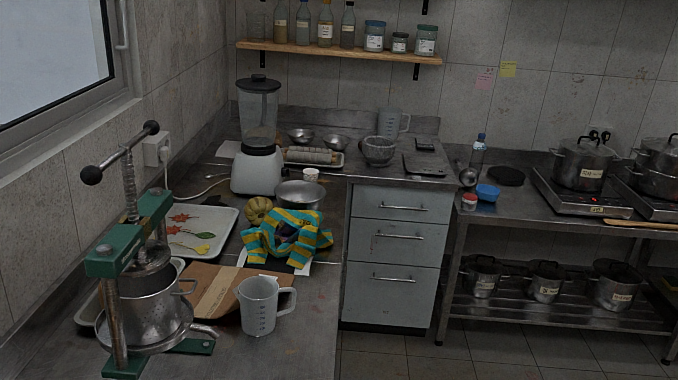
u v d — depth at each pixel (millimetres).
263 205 1487
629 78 2354
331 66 2383
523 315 2322
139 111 1438
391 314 2260
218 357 1028
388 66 2373
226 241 1438
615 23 2252
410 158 2112
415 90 2417
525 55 2327
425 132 2487
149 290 938
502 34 2291
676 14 2226
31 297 998
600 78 2359
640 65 2326
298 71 2399
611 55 2312
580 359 2328
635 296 2391
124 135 1354
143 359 825
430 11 2260
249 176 1679
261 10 2286
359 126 2486
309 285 1276
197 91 1963
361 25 2297
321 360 1042
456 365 2233
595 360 2330
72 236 1132
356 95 2439
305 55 2365
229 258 1360
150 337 841
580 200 2047
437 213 2031
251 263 1338
